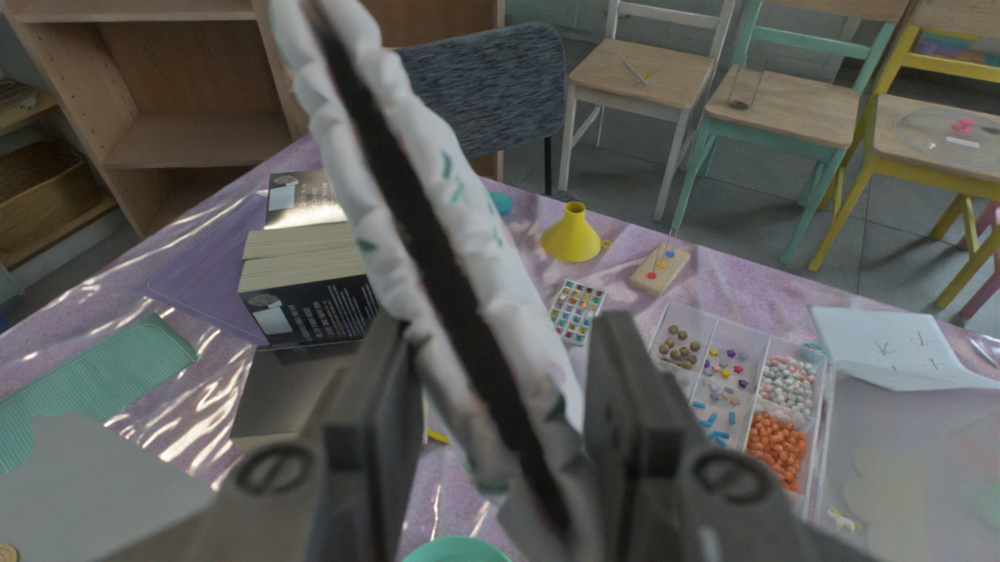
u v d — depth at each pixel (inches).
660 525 2.76
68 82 57.08
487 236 4.12
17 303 66.19
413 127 3.92
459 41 40.69
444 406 3.69
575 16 119.35
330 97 4.00
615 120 98.61
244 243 29.72
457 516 19.60
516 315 3.76
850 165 88.94
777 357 23.45
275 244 23.14
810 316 26.35
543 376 3.70
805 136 60.90
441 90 41.71
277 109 69.85
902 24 96.89
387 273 4.03
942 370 23.85
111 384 23.24
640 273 27.68
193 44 63.66
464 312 7.74
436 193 3.89
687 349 24.17
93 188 72.81
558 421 3.79
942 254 74.02
